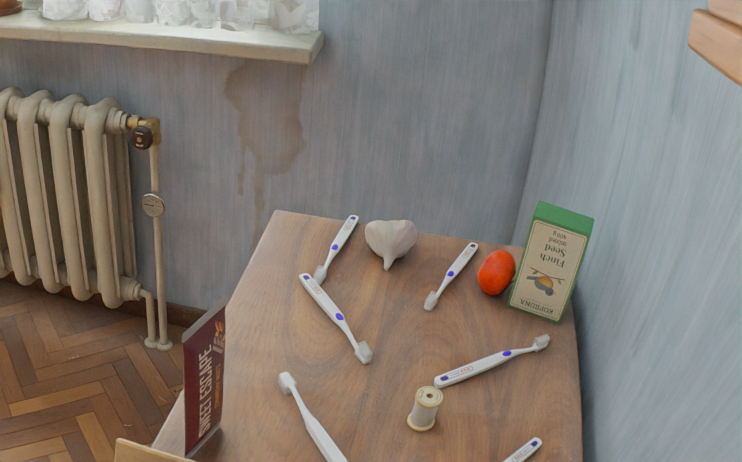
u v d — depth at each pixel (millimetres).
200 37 1344
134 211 1783
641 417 425
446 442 558
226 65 1507
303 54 1276
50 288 1781
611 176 702
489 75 1296
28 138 1576
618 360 535
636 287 536
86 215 1740
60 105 1537
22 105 1563
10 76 1735
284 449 573
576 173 899
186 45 1355
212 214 1699
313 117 1488
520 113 1303
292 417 610
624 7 666
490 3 1230
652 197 532
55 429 1530
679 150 464
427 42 1319
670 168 486
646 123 575
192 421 537
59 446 1479
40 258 1739
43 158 1671
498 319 716
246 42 1312
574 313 768
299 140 1525
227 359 690
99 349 1805
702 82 415
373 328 723
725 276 341
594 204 769
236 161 1607
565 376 609
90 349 1805
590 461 514
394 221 838
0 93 1615
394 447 562
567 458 499
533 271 695
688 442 342
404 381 643
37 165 1618
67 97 1575
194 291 1834
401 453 554
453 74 1327
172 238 1778
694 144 427
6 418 1554
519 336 684
